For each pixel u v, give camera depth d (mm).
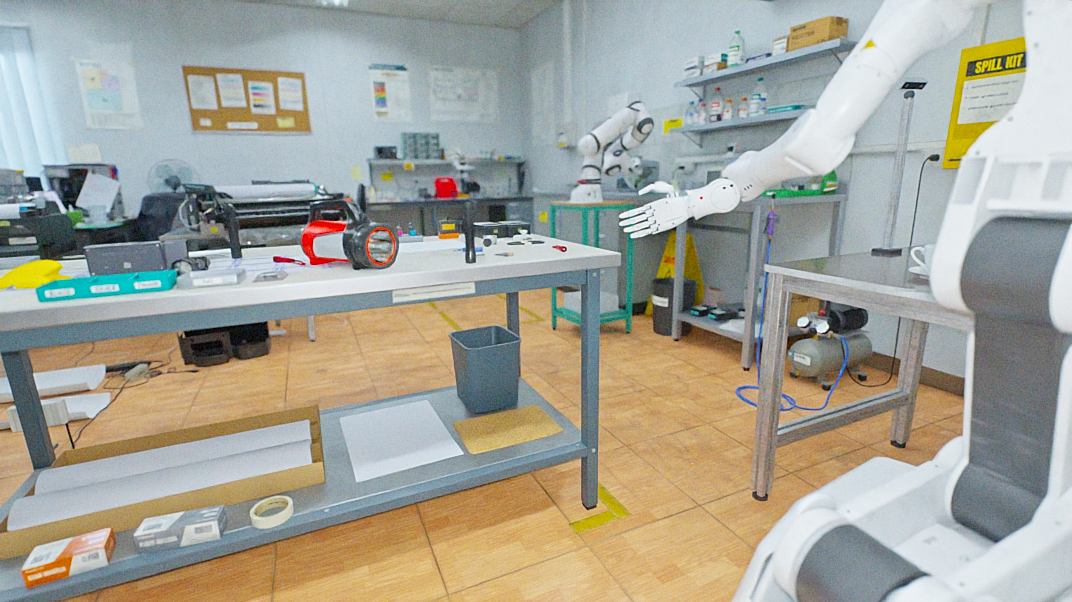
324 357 2974
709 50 3400
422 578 1307
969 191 784
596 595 1242
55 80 4485
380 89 5577
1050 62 683
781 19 2886
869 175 2542
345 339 3306
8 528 1100
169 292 980
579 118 5041
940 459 910
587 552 1385
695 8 3471
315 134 5410
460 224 5539
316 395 2445
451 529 1488
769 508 1550
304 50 5210
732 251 3422
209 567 1360
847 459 1804
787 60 2746
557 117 5456
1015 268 694
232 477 1269
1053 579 746
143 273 1046
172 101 4854
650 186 1326
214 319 1038
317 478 1343
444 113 5908
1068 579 765
